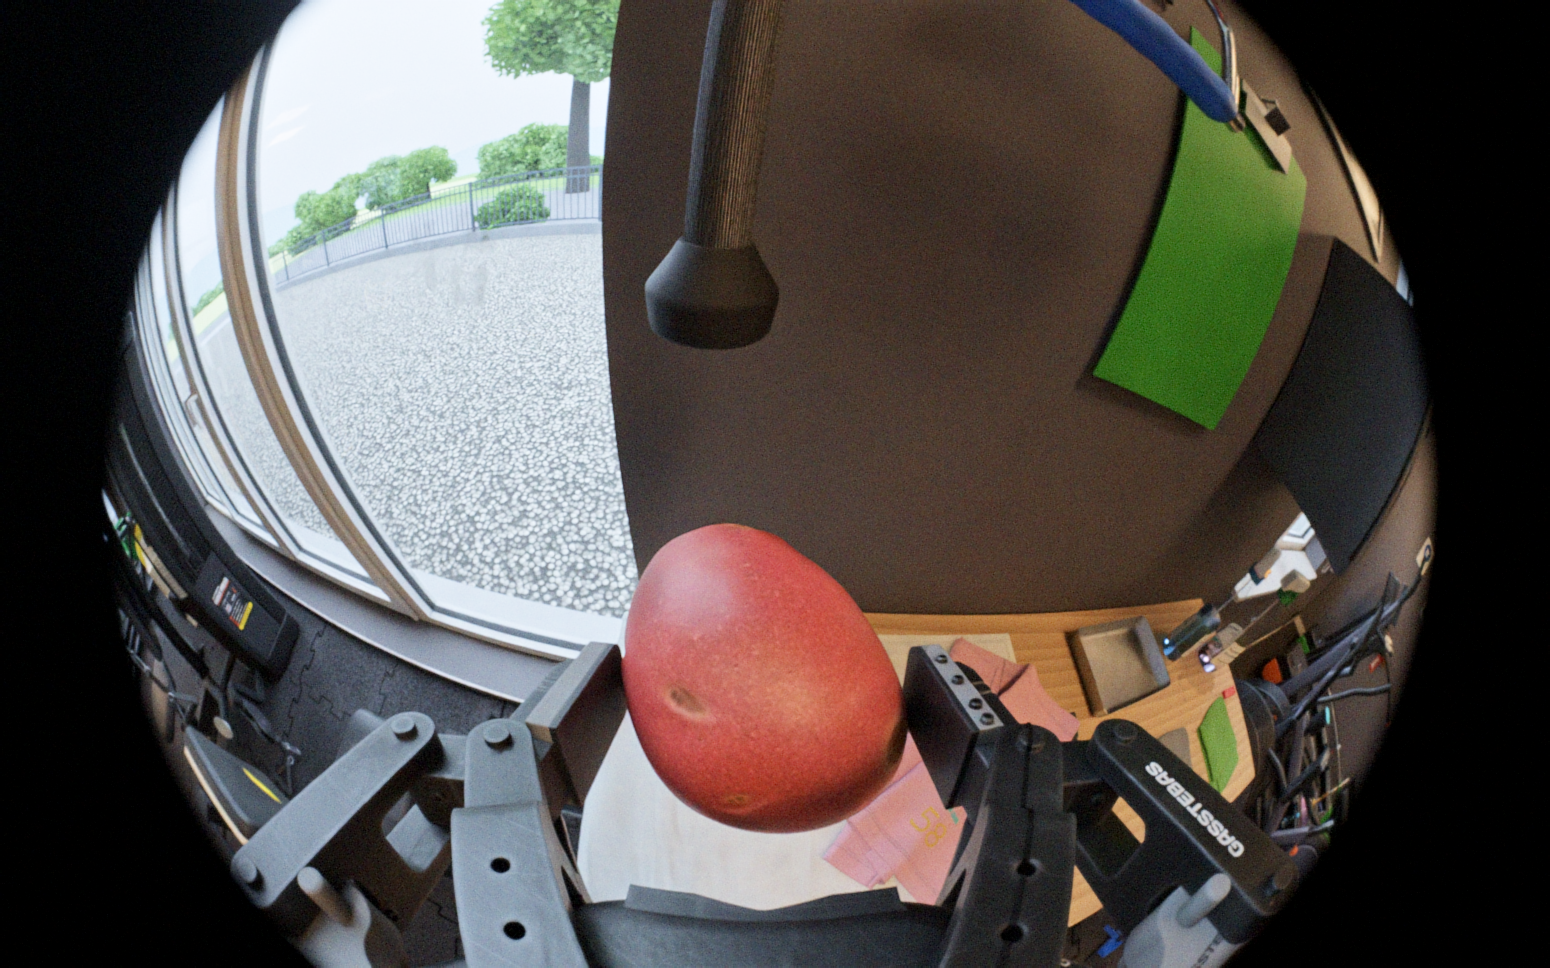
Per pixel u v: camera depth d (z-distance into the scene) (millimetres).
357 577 992
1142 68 84
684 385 283
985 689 76
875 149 172
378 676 922
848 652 80
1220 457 297
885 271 223
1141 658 454
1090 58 97
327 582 1031
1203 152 101
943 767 66
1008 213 187
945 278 222
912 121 158
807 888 254
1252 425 258
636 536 402
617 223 204
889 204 194
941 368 266
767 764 66
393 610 1076
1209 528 390
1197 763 298
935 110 151
